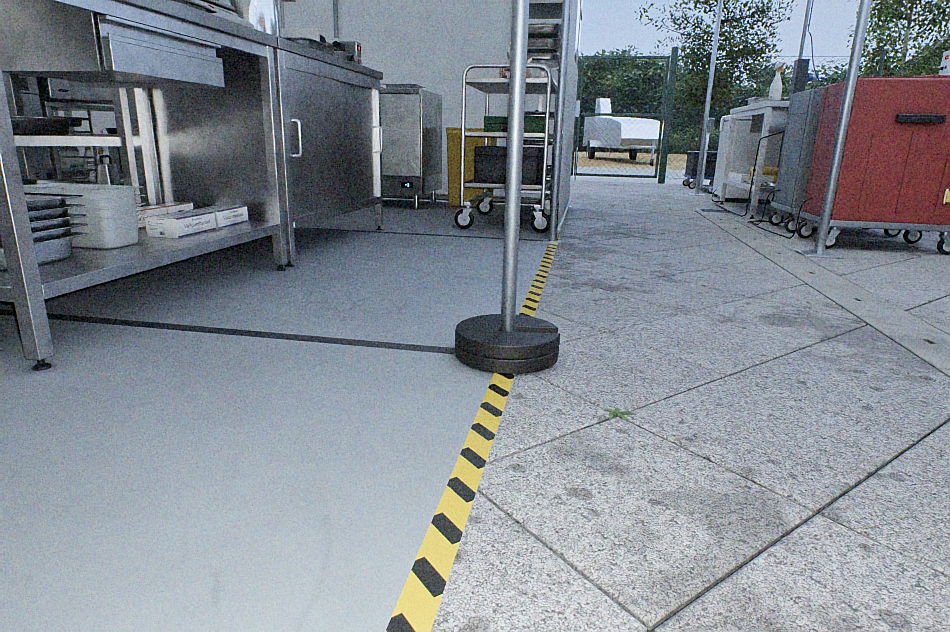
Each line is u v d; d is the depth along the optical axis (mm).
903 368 1521
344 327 1732
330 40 3253
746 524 878
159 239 1954
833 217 3230
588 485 969
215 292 2082
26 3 1484
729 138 5534
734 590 747
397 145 4502
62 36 1490
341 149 2919
